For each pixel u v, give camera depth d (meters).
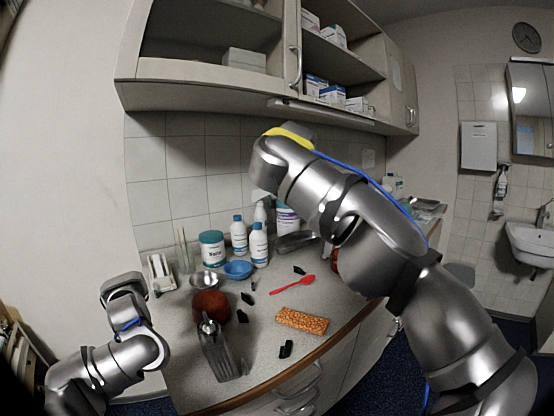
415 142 1.481
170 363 0.234
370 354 0.652
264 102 0.611
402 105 1.145
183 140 0.651
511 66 0.648
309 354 0.300
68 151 0.382
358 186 0.167
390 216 0.146
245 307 0.439
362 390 0.688
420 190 1.486
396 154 1.629
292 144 0.194
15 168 0.217
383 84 1.018
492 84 0.889
